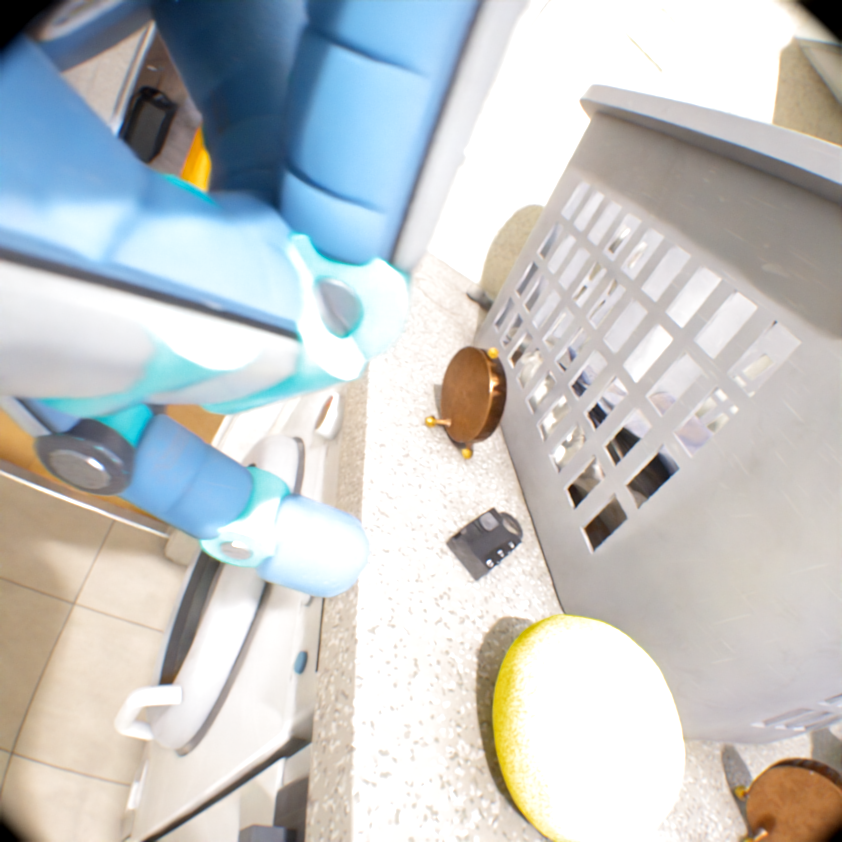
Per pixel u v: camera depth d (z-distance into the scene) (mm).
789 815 232
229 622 494
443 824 167
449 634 235
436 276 663
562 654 184
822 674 206
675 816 231
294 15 51
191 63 50
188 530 81
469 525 287
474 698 216
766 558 204
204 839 380
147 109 2286
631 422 412
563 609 301
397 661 207
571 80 603
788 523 196
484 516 301
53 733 758
